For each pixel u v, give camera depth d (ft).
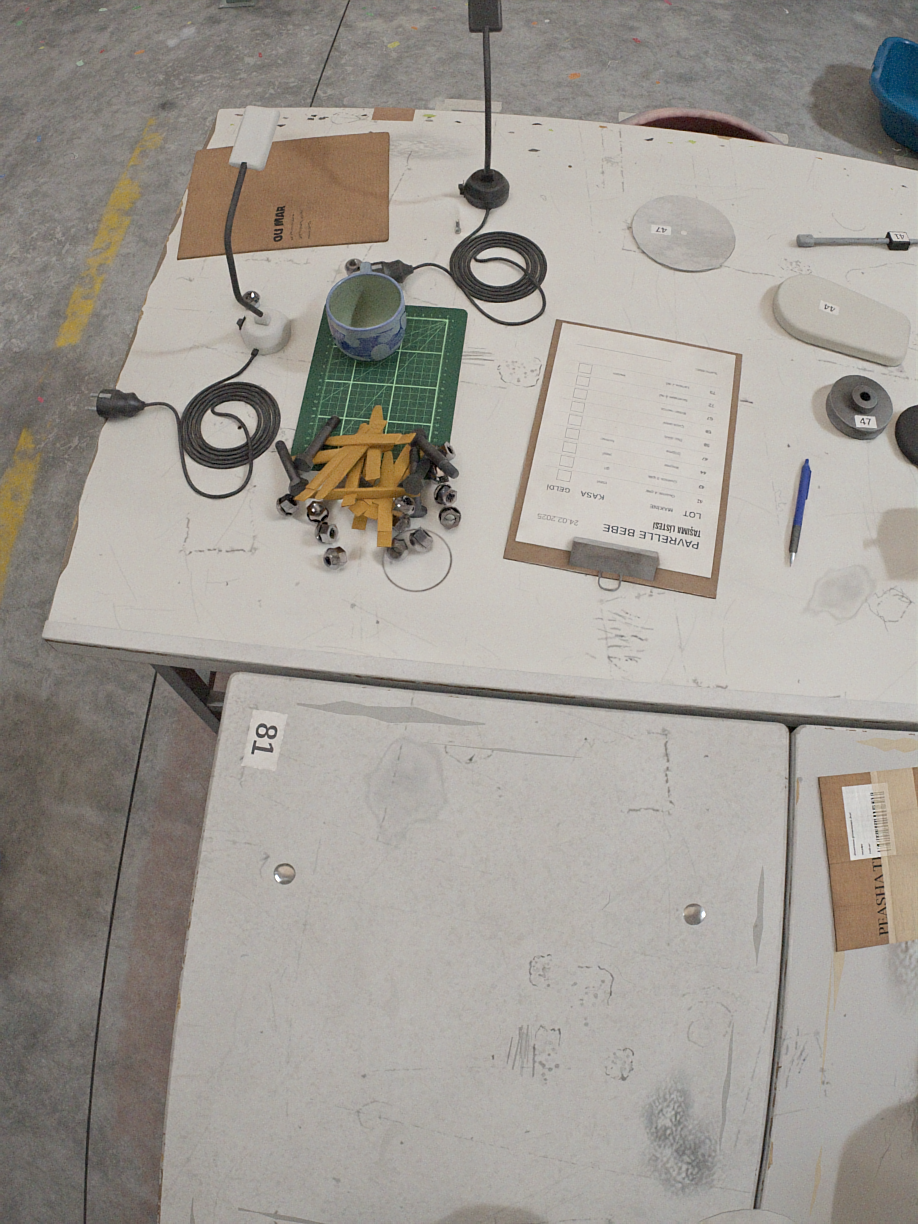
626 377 3.805
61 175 7.794
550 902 3.037
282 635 3.427
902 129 7.539
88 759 5.831
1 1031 5.151
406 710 3.282
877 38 8.564
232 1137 2.737
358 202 4.171
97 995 5.271
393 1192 2.675
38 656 6.090
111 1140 4.918
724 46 8.369
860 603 3.453
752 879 3.052
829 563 3.515
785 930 3.017
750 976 2.931
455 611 3.456
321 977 2.948
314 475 3.667
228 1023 2.886
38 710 5.950
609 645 3.404
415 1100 2.796
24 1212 4.661
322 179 4.239
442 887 3.059
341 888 3.058
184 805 5.727
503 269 4.036
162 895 5.516
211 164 4.303
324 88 8.106
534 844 3.109
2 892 5.495
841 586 3.480
